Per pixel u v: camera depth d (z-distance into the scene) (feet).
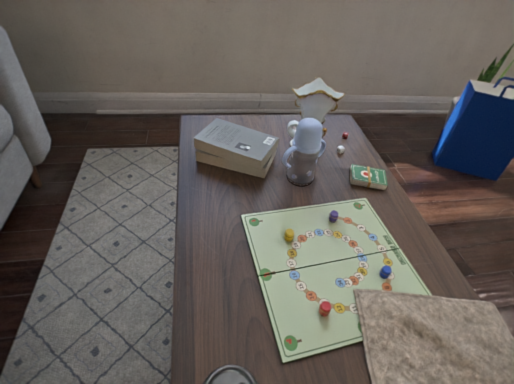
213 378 1.111
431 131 6.394
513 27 6.081
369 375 1.527
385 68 6.145
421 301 1.835
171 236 3.755
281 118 3.269
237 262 1.932
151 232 3.765
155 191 4.275
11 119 3.290
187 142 2.786
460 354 1.616
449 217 4.551
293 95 6.134
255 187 2.450
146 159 4.748
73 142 4.888
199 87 5.683
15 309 2.946
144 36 4.954
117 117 5.533
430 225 4.387
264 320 1.681
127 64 5.181
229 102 5.942
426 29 5.772
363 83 6.273
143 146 5.003
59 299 3.046
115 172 4.464
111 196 4.119
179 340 1.557
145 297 3.162
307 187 2.516
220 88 5.773
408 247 2.166
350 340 1.637
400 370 1.549
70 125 5.209
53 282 3.166
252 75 5.727
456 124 4.988
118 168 4.533
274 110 6.215
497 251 4.158
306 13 5.196
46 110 5.368
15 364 2.602
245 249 2.010
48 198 3.997
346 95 6.367
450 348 1.636
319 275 1.912
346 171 2.725
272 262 1.945
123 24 4.787
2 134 2.996
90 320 2.934
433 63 6.273
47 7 4.458
